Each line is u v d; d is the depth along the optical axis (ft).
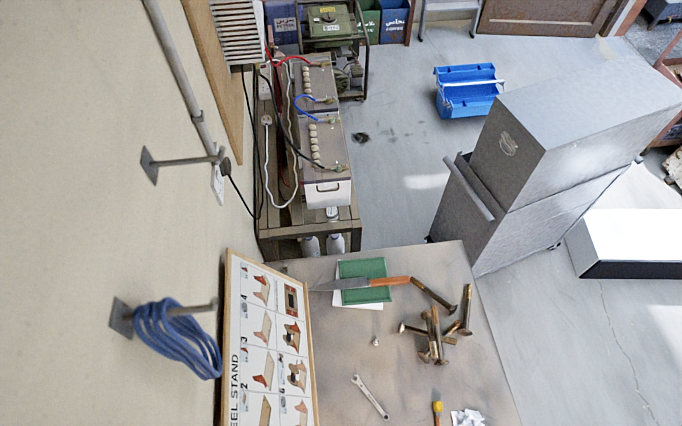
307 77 5.676
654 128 4.485
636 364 6.130
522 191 4.381
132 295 1.659
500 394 3.428
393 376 3.510
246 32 3.749
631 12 10.301
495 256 6.042
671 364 6.132
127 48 1.867
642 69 4.471
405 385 3.469
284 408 3.021
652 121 4.293
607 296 6.739
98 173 1.497
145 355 1.714
